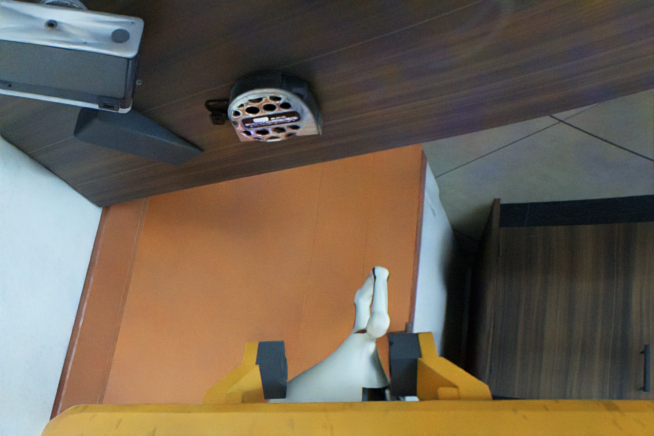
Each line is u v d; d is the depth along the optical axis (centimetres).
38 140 58.1
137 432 18.5
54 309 65.4
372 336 17.9
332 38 35.1
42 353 64.3
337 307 94.2
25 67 38.7
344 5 32.4
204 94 44.3
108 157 57.8
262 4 34.1
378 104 39.4
